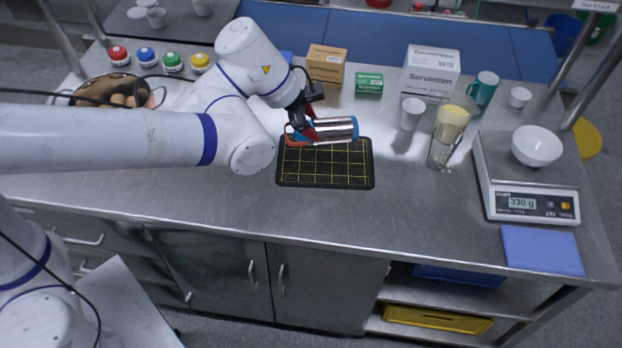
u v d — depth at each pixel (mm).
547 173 1179
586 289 1160
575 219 1140
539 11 3557
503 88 1528
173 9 1876
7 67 2944
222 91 838
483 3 3616
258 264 1298
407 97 1463
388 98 1480
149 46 1640
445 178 1261
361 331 1638
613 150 2572
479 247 1118
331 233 1135
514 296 1426
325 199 1204
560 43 3047
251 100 1458
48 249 916
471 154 1324
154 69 1552
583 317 1917
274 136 1354
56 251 958
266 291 1461
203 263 1354
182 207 1177
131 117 645
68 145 578
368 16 1879
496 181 1159
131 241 1306
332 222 1157
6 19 3315
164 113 692
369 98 1477
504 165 1194
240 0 1940
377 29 1816
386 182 1247
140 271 1492
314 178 1247
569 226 1165
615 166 2491
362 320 1542
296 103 964
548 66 1681
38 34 3215
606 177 2437
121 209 1168
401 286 1440
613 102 2850
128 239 1298
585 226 1166
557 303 1257
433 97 1442
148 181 1231
